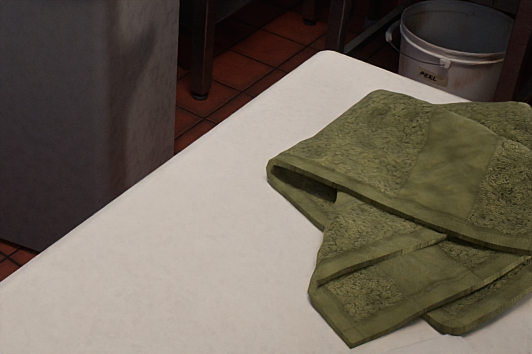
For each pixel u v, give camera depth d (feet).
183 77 7.409
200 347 1.349
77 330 1.378
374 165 1.653
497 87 5.838
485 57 6.118
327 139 1.727
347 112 1.824
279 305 1.426
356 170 1.641
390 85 2.029
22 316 1.403
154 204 1.650
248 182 1.709
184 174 1.731
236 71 7.497
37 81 4.778
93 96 4.652
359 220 1.548
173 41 5.480
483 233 1.490
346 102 1.964
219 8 7.261
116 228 1.590
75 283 1.468
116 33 4.581
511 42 5.650
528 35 5.556
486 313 1.378
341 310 1.398
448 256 1.485
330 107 1.946
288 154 1.698
